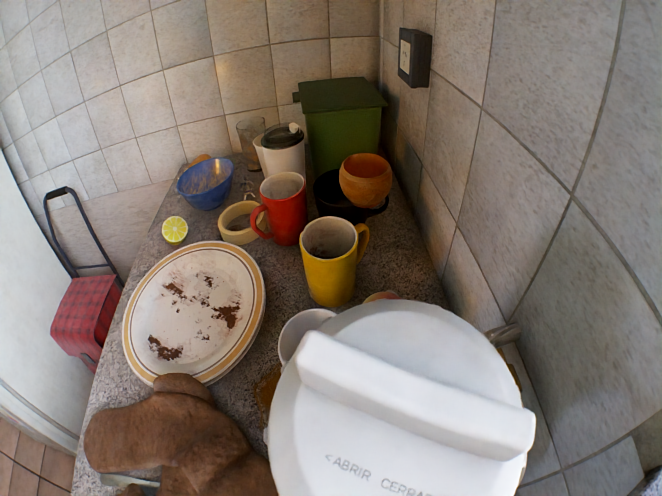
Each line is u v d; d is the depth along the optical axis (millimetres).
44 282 735
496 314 292
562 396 178
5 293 527
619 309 127
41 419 574
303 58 655
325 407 102
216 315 410
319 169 610
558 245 190
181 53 591
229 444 272
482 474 79
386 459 86
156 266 460
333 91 589
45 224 796
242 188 665
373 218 570
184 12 530
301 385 110
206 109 696
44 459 787
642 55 82
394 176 670
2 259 526
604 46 109
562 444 168
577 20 124
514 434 70
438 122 398
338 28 617
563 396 177
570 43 138
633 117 102
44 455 802
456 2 276
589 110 137
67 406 732
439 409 80
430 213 476
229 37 593
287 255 512
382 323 127
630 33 85
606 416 126
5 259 541
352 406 98
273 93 701
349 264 386
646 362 99
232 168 601
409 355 113
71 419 733
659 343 91
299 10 579
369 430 94
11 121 519
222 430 281
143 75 599
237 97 692
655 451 76
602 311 142
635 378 106
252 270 449
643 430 91
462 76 306
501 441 71
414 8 400
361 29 623
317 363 94
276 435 100
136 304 406
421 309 134
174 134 720
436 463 83
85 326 706
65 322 708
